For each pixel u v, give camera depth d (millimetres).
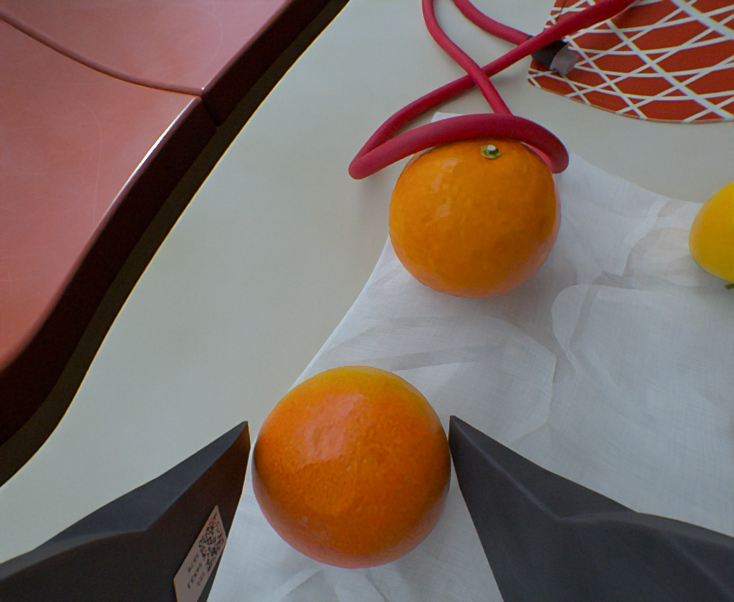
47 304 206
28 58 277
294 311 174
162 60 277
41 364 212
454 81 209
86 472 153
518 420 152
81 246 218
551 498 72
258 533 141
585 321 165
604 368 156
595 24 231
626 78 214
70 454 156
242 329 173
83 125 257
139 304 180
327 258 183
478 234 119
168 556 69
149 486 78
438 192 122
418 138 127
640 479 140
